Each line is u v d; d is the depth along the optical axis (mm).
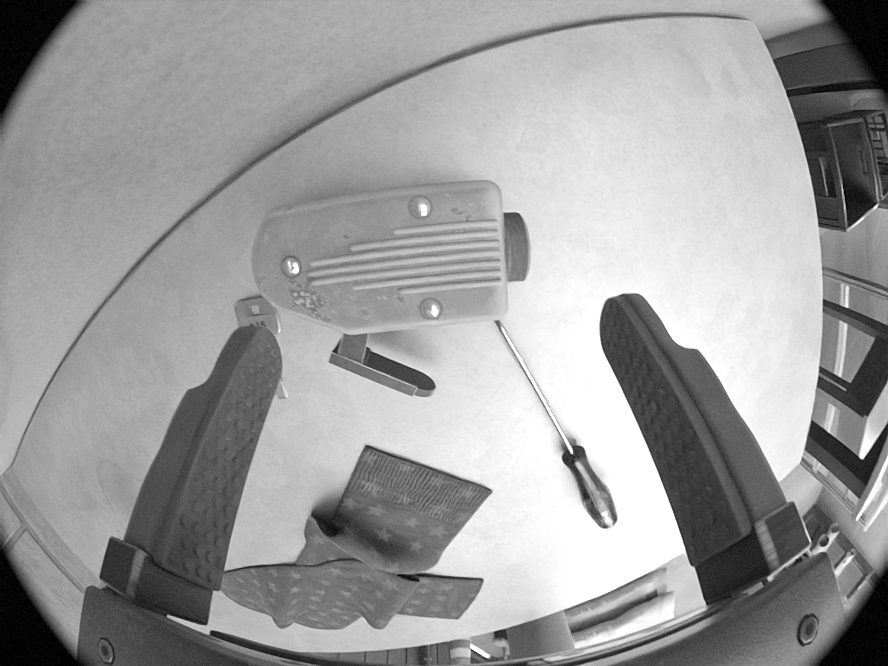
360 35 86
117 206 88
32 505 231
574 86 131
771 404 200
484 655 1736
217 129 95
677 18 113
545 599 256
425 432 185
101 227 90
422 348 169
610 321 92
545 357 174
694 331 174
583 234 155
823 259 931
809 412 212
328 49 86
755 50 113
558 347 173
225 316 159
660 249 158
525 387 179
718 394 59
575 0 99
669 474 63
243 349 83
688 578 1614
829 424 984
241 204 142
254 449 80
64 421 178
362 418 180
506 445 190
